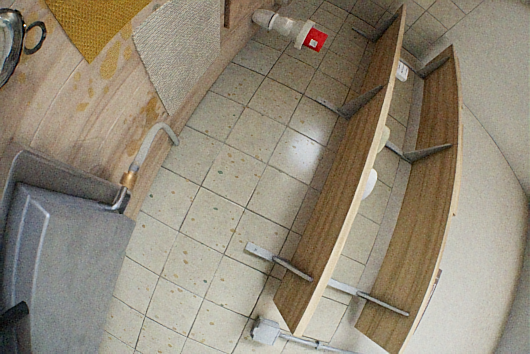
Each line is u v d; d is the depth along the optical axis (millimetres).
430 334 775
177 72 389
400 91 850
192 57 405
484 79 724
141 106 346
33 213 125
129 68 253
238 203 671
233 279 647
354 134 625
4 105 75
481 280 880
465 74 796
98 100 228
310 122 741
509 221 1004
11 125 96
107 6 132
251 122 702
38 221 127
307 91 752
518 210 1064
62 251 164
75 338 210
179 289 613
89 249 222
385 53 635
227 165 675
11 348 87
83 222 194
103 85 221
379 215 759
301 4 809
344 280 712
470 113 986
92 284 249
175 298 608
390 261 685
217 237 651
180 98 470
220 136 679
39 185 162
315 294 420
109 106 259
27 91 100
